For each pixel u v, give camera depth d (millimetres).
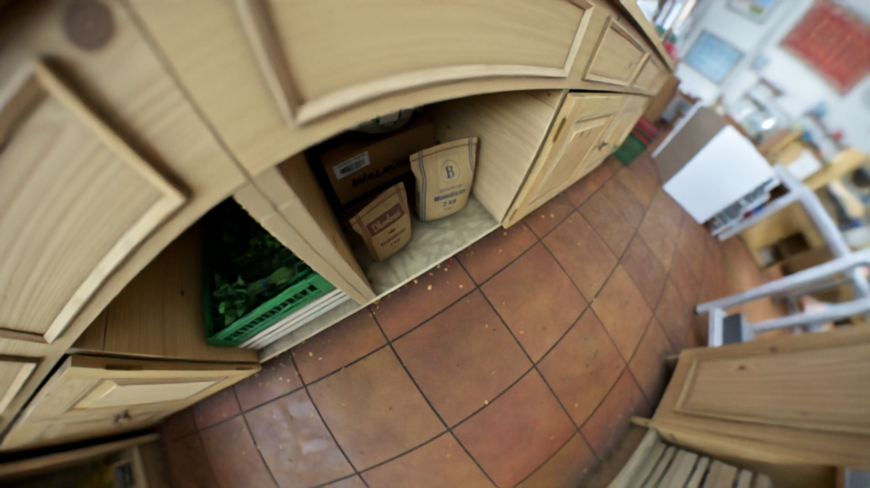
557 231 768
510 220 613
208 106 69
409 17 93
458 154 490
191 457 280
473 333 600
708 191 698
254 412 435
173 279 263
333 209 680
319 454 401
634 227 797
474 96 434
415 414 487
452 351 576
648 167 1109
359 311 627
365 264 591
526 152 410
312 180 408
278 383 497
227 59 57
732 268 664
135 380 123
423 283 672
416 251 611
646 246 745
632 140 904
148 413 199
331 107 123
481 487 362
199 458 290
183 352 216
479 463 405
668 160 980
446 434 456
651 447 261
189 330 256
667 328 544
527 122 358
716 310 424
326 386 512
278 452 381
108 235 53
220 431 370
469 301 644
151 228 79
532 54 163
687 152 755
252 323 348
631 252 727
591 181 930
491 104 408
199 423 361
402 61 124
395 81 133
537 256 716
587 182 922
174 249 291
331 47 89
